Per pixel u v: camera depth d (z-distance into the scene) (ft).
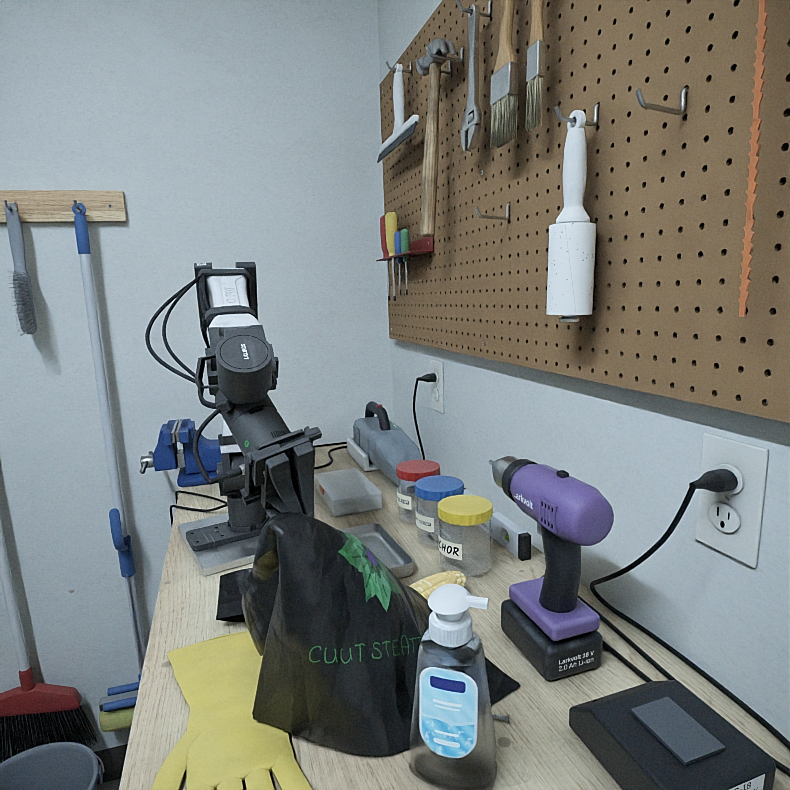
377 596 1.721
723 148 1.521
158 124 4.150
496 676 1.867
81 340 4.235
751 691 1.677
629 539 2.168
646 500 2.058
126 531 4.400
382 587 1.763
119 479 4.324
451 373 3.742
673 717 1.458
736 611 1.709
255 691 1.810
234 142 4.339
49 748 4.231
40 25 3.805
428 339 3.890
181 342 4.468
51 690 4.387
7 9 3.727
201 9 4.105
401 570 2.552
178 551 2.930
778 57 1.341
